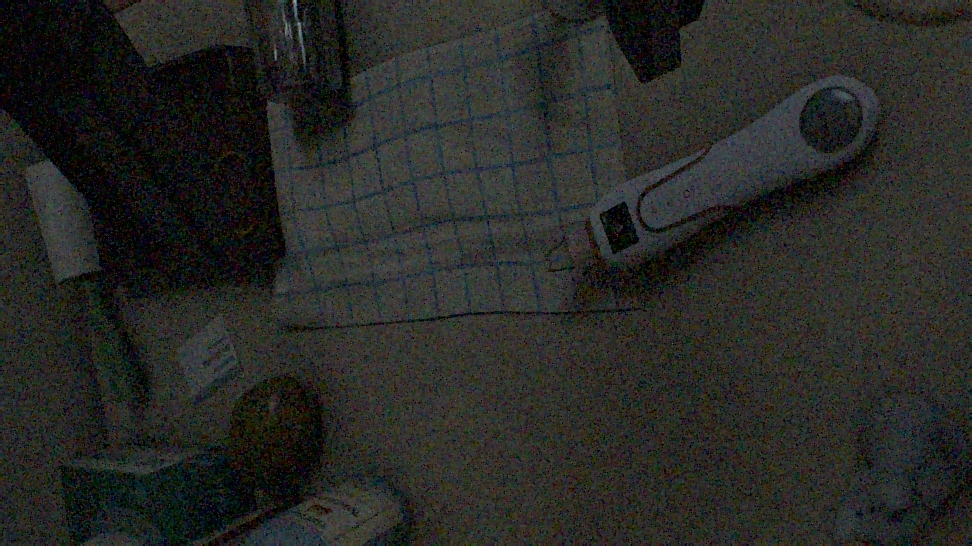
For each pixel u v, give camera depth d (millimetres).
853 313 458
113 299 889
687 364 518
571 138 539
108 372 856
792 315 476
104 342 854
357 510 650
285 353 745
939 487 397
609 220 495
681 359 519
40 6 110
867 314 454
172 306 833
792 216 468
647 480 547
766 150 445
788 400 485
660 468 540
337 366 708
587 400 565
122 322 886
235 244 755
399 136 626
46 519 897
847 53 441
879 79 435
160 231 137
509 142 569
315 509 647
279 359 752
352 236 667
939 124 423
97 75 121
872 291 451
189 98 759
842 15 440
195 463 781
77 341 933
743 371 497
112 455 857
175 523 755
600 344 552
